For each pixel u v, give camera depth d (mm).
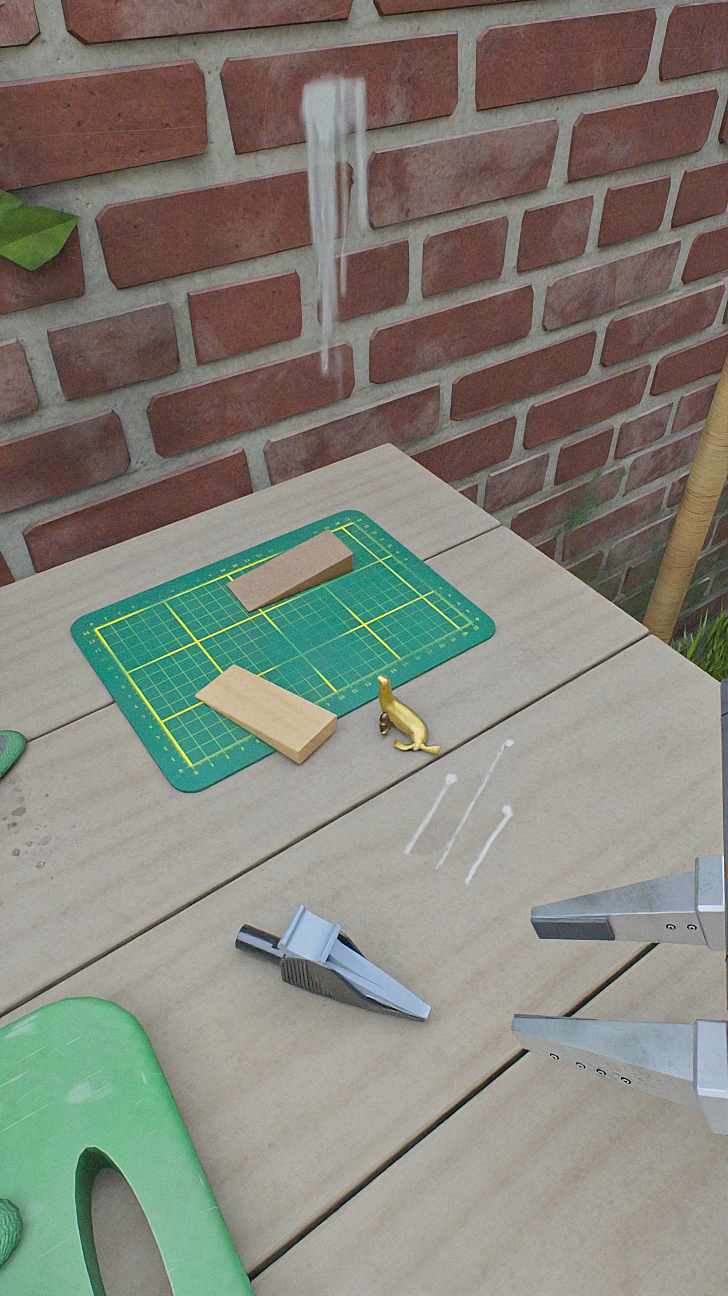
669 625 971
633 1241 324
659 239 947
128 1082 338
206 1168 341
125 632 565
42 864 441
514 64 708
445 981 397
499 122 735
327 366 772
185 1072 367
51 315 605
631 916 334
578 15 719
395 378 829
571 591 602
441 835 455
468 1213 330
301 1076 366
